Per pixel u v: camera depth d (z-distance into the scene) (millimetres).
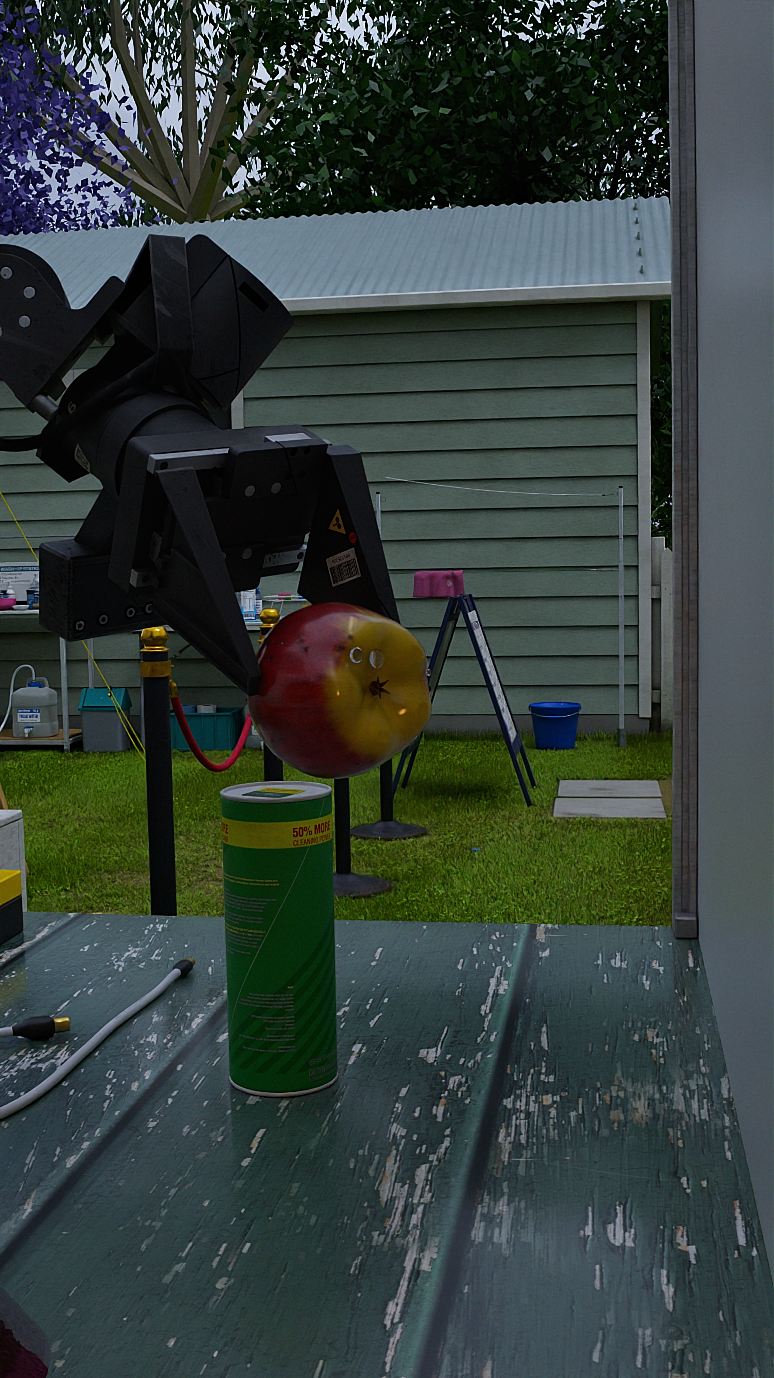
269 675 612
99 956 1160
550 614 8038
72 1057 901
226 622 609
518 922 3976
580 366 7890
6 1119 816
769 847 636
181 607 644
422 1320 590
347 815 4517
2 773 7223
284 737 613
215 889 4557
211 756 7716
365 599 670
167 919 1279
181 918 1282
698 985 1050
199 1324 589
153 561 652
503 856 4952
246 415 8202
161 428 677
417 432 8062
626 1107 818
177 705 2772
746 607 744
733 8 773
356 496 673
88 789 6588
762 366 654
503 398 7971
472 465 8030
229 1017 862
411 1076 876
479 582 8085
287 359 8134
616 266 8142
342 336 8082
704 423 1075
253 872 835
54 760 7670
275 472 658
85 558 735
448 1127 795
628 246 8484
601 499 7934
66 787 6574
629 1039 935
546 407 7935
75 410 699
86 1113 824
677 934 1180
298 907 837
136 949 1180
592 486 7940
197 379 702
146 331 697
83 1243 663
